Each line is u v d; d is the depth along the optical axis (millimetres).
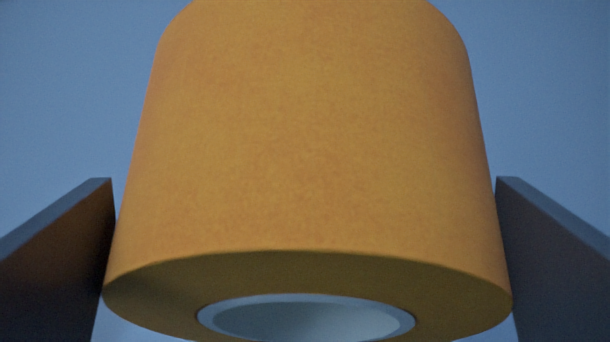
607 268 65
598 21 391
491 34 378
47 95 330
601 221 265
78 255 88
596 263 68
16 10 398
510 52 363
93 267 95
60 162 291
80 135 306
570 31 381
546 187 280
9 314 68
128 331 224
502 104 326
